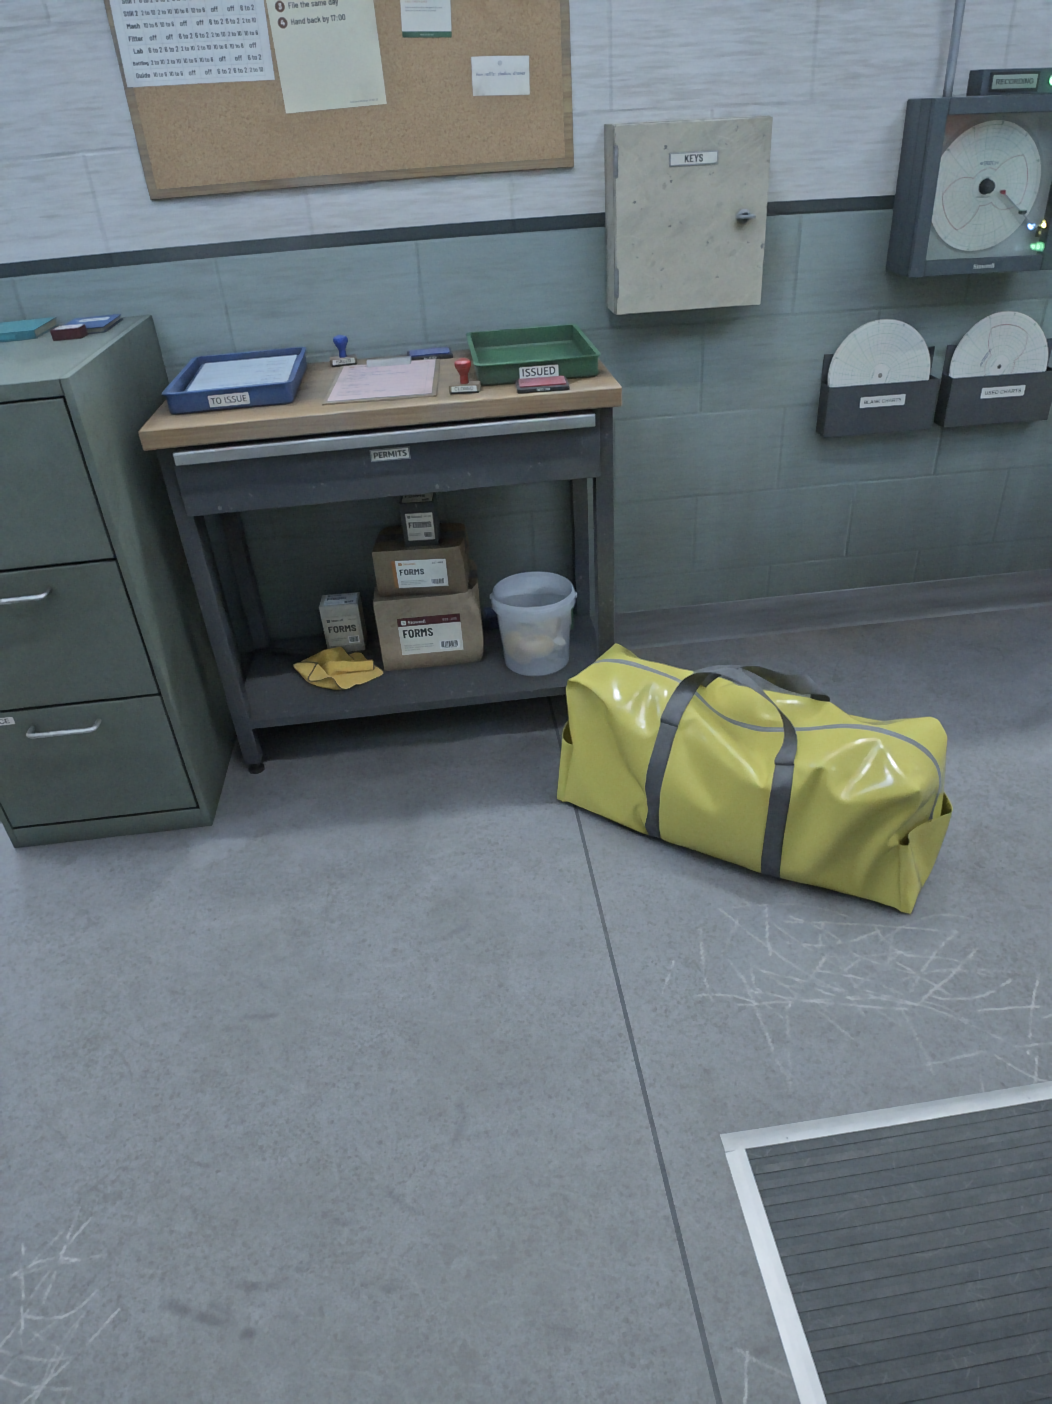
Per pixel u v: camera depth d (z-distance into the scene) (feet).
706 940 5.629
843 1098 4.679
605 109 6.259
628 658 6.354
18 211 6.166
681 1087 4.792
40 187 6.105
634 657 6.604
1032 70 6.224
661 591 8.411
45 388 5.005
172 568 6.523
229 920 5.991
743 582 8.459
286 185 6.242
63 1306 4.007
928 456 7.978
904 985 5.252
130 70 5.762
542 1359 3.752
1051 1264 3.916
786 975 5.367
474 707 7.977
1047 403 7.636
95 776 6.444
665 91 6.238
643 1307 3.901
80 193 6.156
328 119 6.052
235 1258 4.163
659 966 5.481
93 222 6.262
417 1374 3.727
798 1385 3.609
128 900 6.194
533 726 7.684
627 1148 4.524
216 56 5.780
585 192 6.533
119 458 5.674
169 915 6.056
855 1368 3.642
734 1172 4.381
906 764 5.288
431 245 6.609
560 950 5.629
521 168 6.356
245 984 5.533
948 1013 5.072
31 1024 5.349
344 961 5.647
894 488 8.111
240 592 7.708
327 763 7.403
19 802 6.489
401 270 6.677
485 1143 4.589
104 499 5.385
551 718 7.769
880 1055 4.877
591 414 5.893
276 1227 4.278
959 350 7.444
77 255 6.362
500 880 6.172
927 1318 3.778
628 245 6.400
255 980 5.555
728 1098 4.722
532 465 6.136
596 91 6.193
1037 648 8.282
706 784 5.846
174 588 6.521
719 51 6.140
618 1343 3.787
